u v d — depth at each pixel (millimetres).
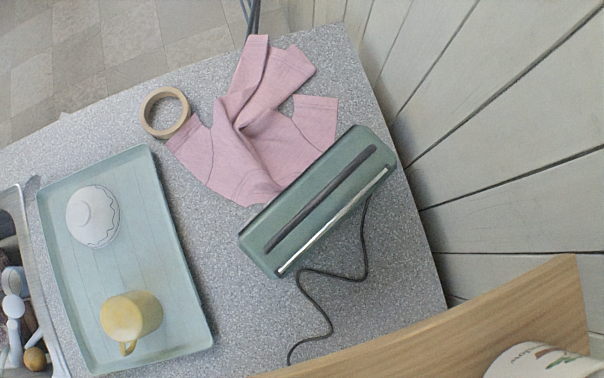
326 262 645
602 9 192
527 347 224
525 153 362
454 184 571
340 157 524
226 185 660
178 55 1656
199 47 1661
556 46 264
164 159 669
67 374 605
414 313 632
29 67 1663
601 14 190
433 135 589
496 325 244
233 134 636
